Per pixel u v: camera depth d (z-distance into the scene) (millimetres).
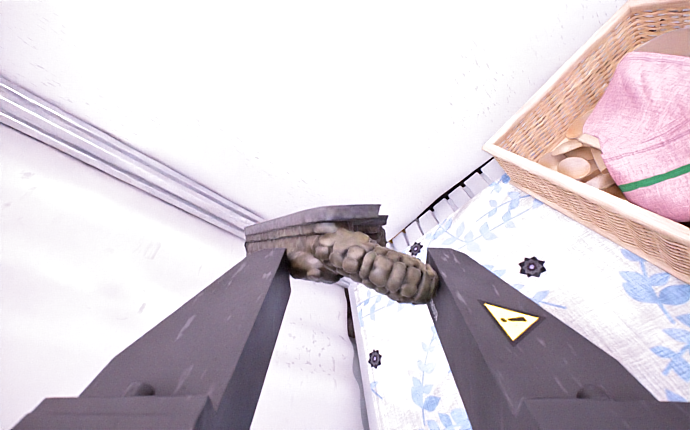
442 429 391
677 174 275
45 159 398
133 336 333
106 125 444
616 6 424
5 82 379
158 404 55
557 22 432
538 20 426
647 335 291
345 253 102
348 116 483
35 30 363
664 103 291
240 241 564
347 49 418
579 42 455
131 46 380
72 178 407
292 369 456
